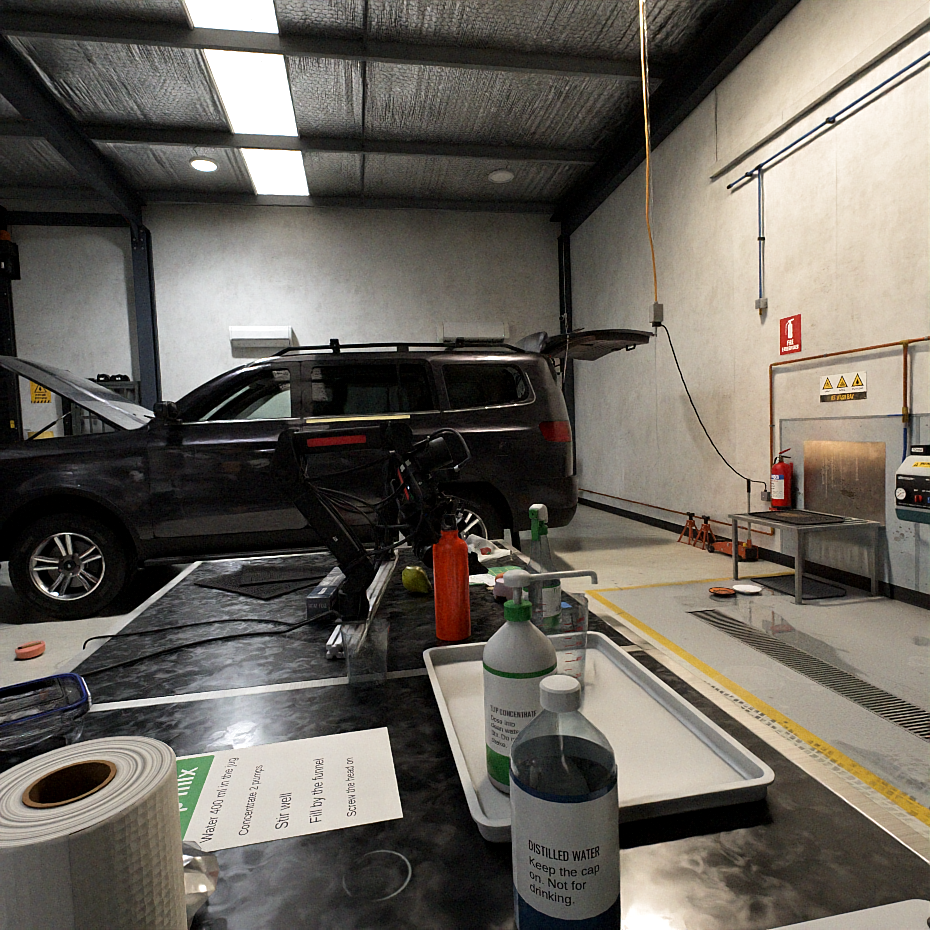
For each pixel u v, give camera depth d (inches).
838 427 172.06
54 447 163.15
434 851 23.84
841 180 167.00
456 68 232.29
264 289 346.05
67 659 135.88
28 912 11.86
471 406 186.00
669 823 24.96
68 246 326.52
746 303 209.50
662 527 275.06
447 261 364.50
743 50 200.16
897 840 23.53
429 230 361.62
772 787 27.14
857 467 166.10
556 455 189.65
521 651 26.81
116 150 280.91
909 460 140.95
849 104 160.63
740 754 28.32
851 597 159.55
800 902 20.63
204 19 203.90
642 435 290.26
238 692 39.59
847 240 165.98
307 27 206.92
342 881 22.42
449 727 31.61
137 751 15.31
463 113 262.07
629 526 284.80
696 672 115.54
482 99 252.59
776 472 189.43
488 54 223.51
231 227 341.18
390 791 27.92
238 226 341.84
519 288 373.48
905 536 152.57
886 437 156.65
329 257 351.78
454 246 364.77
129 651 48.24
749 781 25.87
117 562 167.18
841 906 20.39
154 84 233.50
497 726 27.16
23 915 11.84
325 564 78.24
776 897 20.88
